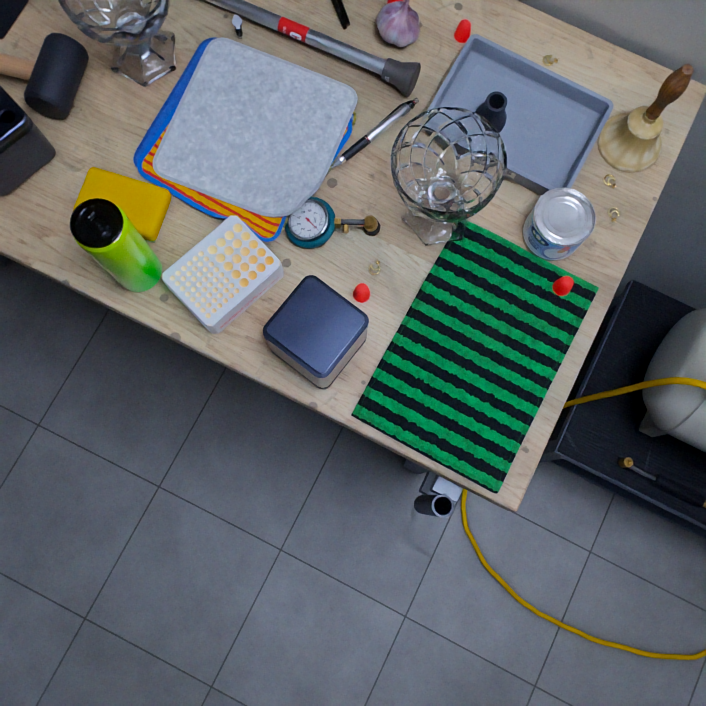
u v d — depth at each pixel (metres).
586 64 0.961
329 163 0.919
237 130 0.923
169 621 1.662
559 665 1.661
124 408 1.757
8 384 1.763
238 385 1.774
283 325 0.787
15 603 1.664
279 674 1.645
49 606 1.664
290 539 1.703
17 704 1.622
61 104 0.892
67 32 0.954
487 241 0.905
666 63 0.975
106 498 1.714
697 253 1.363
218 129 0.923
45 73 0.883
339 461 1.742
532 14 0.974
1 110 0.830
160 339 1.793
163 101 0.938
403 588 1.687
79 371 1.773
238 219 0.870
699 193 1.196
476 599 1.685
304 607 1.674
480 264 0.899
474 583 1.692
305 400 0.864
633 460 1.428
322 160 0.919
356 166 0.926
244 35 0.959
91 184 0.890
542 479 1.744
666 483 1.397
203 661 1.647
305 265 0.898
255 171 0.913
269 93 0.934
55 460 1.729
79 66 0.908
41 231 0.899
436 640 1.666
